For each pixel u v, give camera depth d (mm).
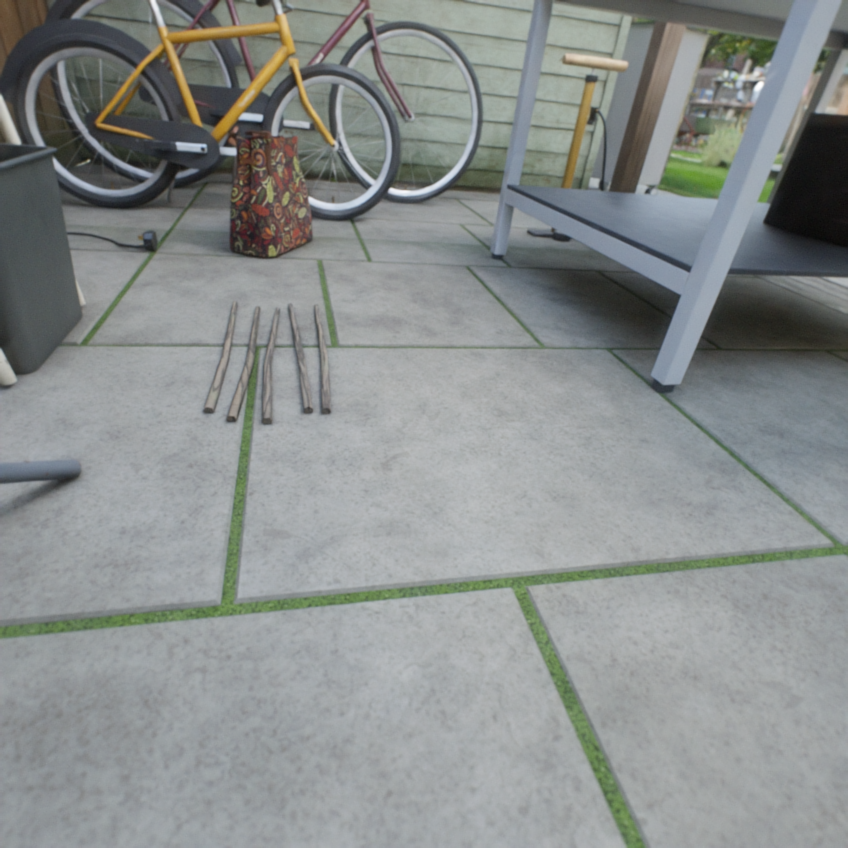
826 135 1238
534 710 446
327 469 695
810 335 1360
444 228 2033
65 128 2328
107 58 1625
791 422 937
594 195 1550
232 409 774
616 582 577
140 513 594
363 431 780
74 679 431
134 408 772
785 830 387
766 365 1155
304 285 1311
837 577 617
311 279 1356
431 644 490
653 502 702
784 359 1196
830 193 1235
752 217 1479
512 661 483
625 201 1505
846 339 1361
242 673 449
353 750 405
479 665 476
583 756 418
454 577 560
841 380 1124
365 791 383
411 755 406
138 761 385
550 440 808
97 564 529
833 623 557
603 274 1686
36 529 560
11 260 752
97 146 2078
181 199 2021
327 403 815
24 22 1986
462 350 1065
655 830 380
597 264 1784
